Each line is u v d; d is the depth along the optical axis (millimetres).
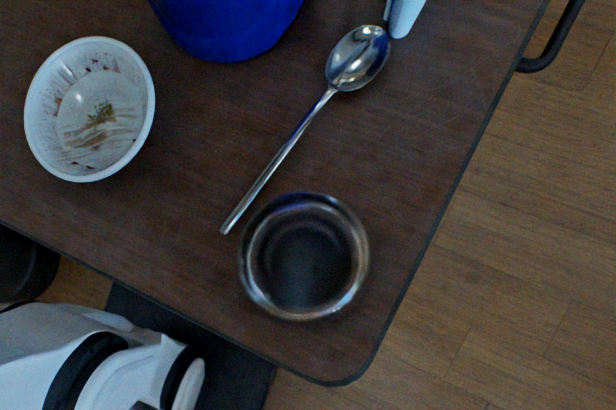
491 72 283
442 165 289
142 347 501
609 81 875
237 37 293
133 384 479
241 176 325
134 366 470
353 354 301
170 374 733
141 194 346
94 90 347
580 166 884
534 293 900
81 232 359
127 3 353
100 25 359
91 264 356
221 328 326
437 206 290
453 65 289
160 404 748
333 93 298
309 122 301
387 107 299
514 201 913
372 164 301
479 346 924
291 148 316
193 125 336
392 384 968
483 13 285
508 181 917
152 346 525
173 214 338
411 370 959
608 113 874
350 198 304
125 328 711
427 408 948
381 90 300
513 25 280
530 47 913
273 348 316
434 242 952
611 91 874
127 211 349
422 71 294
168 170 340
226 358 892
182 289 335
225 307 326
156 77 345
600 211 874
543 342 893
